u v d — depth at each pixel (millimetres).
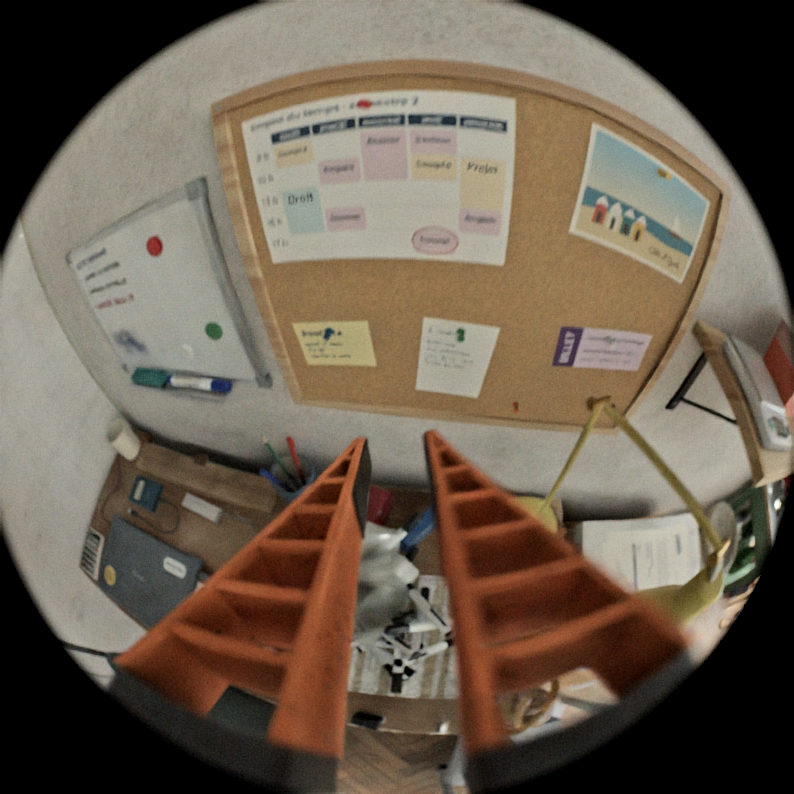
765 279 110
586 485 540
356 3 67
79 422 504
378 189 206
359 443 123
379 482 640
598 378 310
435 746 555
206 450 711
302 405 469
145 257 270
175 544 499
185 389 428
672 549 408
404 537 487
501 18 64
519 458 489
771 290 109
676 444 392
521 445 459
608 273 214
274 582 68
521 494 598
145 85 89
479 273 250
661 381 301
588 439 422
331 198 215
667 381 298
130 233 241
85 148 119
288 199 217
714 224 119
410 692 332
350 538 78
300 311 314
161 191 212
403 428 471
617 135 115
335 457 584
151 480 581
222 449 677
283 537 74
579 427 375
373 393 398
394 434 488
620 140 117
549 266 228
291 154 184
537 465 500
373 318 308
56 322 386
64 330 412
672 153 96
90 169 153
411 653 303
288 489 533
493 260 237
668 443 394
